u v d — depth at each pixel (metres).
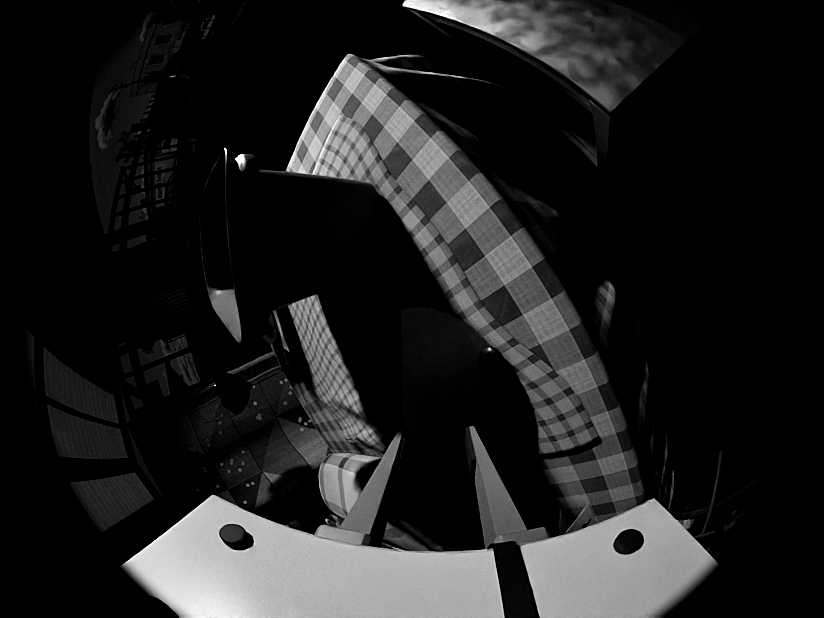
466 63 0.727
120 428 3.173
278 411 0.591
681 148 0.391
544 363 0.175
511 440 0.210
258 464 0.487
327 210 0.182
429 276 0.219
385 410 0.323
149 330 0.433
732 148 0.222
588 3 0.088
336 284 0.203
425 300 0.229
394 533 0.252
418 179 0.199
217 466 0.417
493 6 0.158
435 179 0.190
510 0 0.141
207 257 0.245
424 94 0.231
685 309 0.530
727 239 0.361
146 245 0.491
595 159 0.473
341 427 0.445
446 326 0.216
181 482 0.317
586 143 0.462
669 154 0.432
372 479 0.079
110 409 2.956
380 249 0.246
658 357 0.623
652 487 0.154
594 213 0.674
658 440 0.224
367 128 0.214
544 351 0.174
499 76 0.459
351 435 0.415
